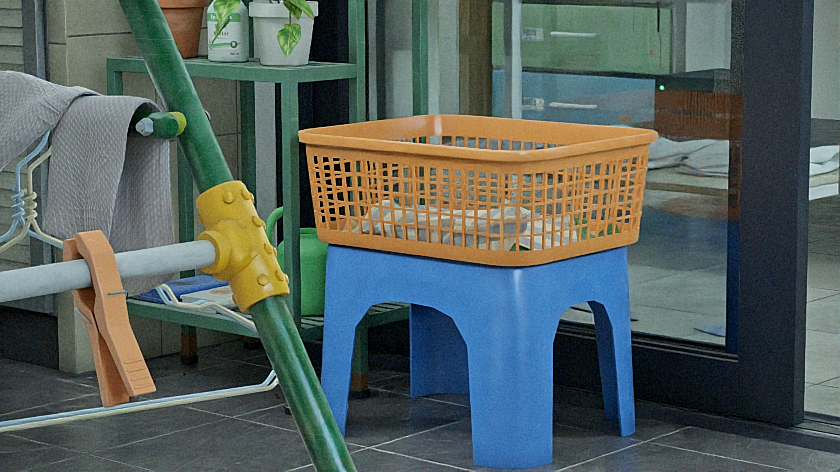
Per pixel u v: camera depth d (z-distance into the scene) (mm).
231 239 1222
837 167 3757
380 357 3789
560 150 3000
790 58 3168
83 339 3682
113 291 1152
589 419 3350
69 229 1291
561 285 3096
